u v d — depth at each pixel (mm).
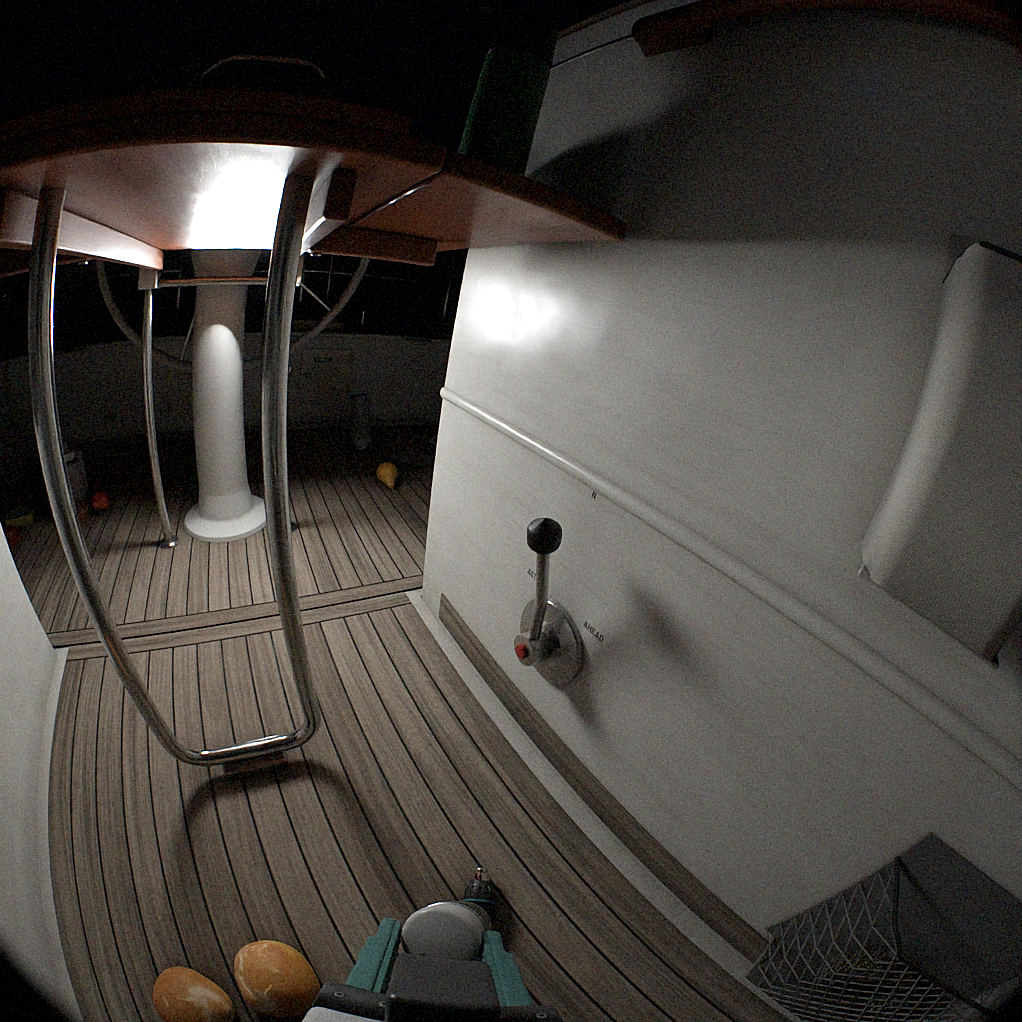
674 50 253
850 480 244
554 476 507
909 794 186
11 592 301
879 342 209
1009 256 81
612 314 404
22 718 242
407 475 1476
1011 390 102
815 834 249
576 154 399
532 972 281
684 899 364
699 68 243
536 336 504
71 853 171
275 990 160
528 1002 83
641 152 330
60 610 490
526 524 563
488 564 654
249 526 947
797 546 283
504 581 622
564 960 299
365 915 311
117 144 91
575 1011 232
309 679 448
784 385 277
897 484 187
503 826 474
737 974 261
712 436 335
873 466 228
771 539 301
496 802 509
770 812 292
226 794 388
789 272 252
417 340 1907
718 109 249
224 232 427
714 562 339
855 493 241
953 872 123
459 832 453
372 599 857
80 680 405
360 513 1170
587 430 455
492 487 621
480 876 377
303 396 1735
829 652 261
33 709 280
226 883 276
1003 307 94
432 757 558
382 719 598
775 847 281
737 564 323
